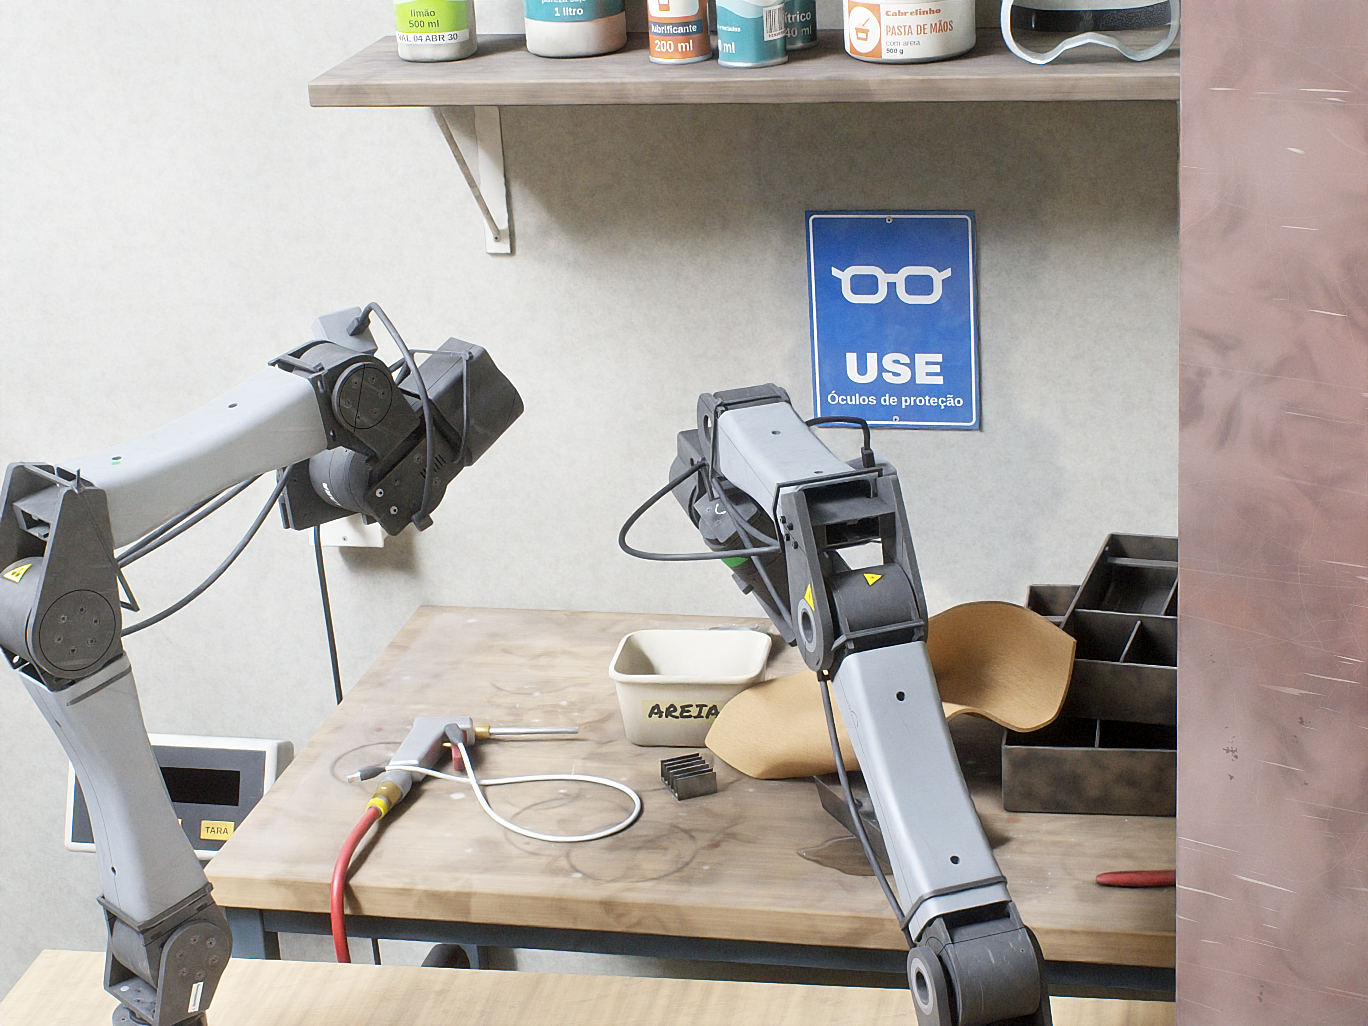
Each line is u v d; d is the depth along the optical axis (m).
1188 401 1.003
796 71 2.184
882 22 2.171
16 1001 2.049
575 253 2.473
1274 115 0.947
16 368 2.647
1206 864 1.065
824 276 2.423
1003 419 2.436
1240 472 1.000
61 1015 2.025
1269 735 1.029
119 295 2.593
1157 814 2.133
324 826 2.203
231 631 2.698
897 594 1.869
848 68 2.183
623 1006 1.991
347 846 2.130
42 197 2.575
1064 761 2.130
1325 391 0.970
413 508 1.902
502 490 2.574
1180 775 1.058
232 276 2.559
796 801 2.195
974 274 2.391
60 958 2.106
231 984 2.054
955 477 2.466
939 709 1.849
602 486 2.549
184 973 1.858
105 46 2.505
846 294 2.424
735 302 2.454
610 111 2.417
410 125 2.465
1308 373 0.971
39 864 2.852
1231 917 1.066
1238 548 1.011
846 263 2.414
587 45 2.280
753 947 2.070
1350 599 0.991
